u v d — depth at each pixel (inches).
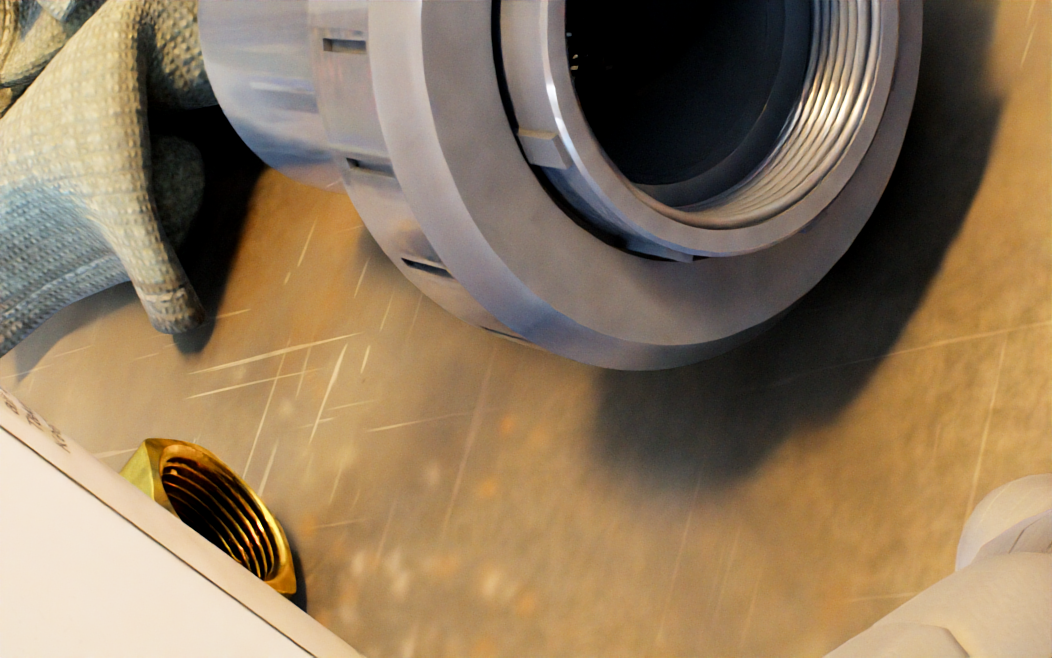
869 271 14.70
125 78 19.18
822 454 14.26
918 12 14.34
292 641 13.23
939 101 14.97
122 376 20.41
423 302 17.83
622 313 13.72
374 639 16.38
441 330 17.51
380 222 14.07
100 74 19.21
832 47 14.05
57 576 11.97
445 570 16.20
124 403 20.17
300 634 13.33
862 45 13.80
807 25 14.36
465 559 16.11
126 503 12.71
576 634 15.01
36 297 21.05
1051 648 5.53
